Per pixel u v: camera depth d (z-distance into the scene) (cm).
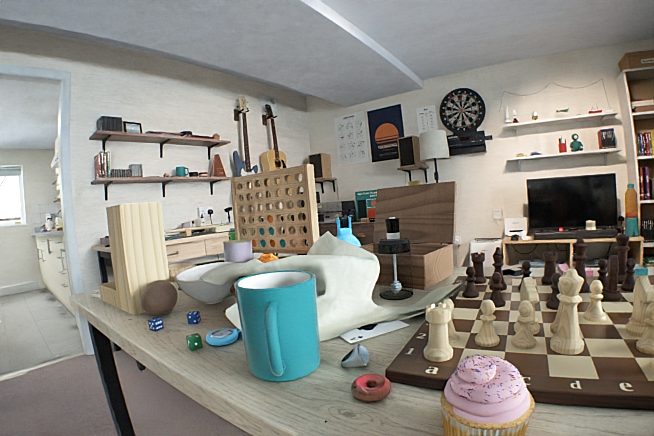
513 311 36.4
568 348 23.8
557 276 34.5
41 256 376.0
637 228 181.3
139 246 53.9
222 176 282.3
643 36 181.3
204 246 218.7
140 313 53.1
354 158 373.5
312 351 30.3
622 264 37.8
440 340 27.8
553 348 25.2
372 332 39.0
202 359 34.7
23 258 403.8
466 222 303.8
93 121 204.1
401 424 21.2
